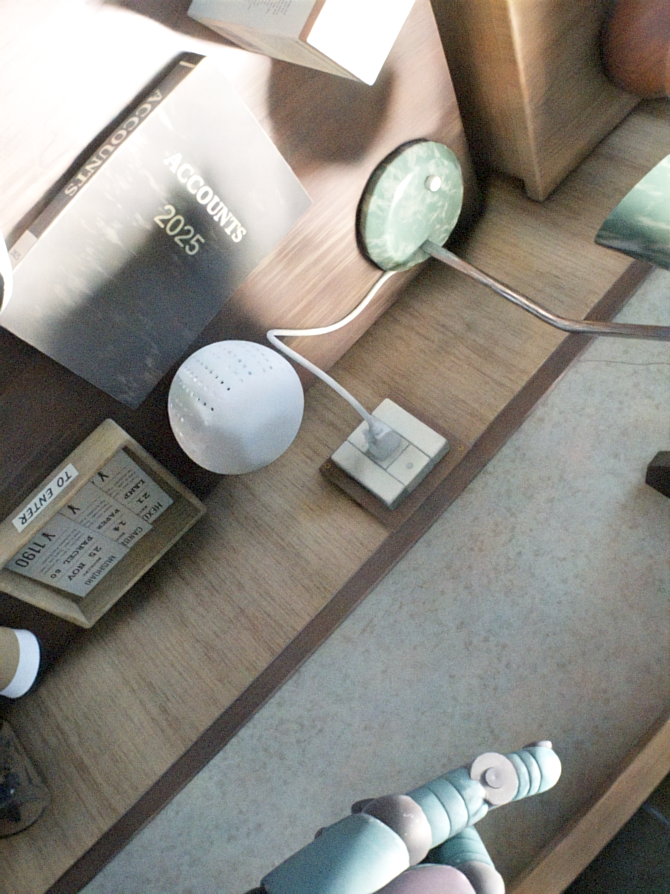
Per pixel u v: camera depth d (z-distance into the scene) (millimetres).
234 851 555
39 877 595
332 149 572
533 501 610
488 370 682
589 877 461
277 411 567
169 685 645
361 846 171
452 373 695
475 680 558
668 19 565
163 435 629
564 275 702
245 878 542
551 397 649
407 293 760
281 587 653
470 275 653
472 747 534
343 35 361
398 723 563
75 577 635
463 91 675
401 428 657
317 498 683
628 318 658
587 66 645
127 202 450
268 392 560
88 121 419
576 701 523
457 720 548
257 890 165
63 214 423
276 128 522
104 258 463
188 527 671
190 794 591
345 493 675
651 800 471
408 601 608
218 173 486
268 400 560
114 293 484
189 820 580
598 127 723
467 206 745
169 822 585
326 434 713
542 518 601
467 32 595
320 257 638
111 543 641
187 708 628
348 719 578
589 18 603
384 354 733
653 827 462
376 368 729
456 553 613
